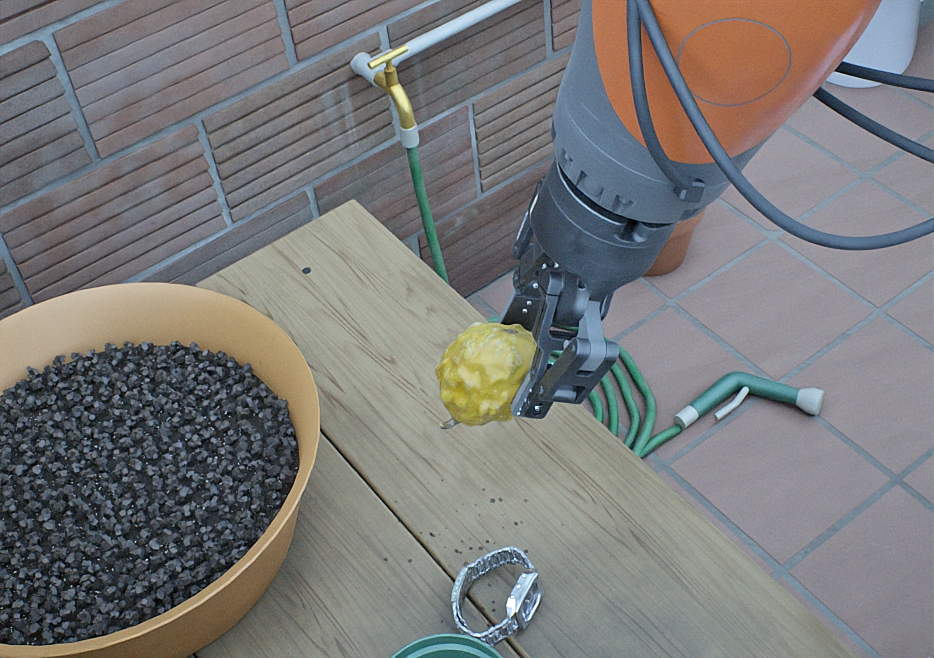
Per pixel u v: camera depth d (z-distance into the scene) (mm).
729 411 2161
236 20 1754
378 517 1028
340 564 1001
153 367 1076
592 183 645
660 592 963
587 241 676
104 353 1093
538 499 1029
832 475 2080
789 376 2230
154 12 1670
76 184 1741
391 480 1053
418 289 1201
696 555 982
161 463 992
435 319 1173
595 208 665
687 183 611
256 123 1875
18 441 1017
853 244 557
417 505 1034
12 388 1058
